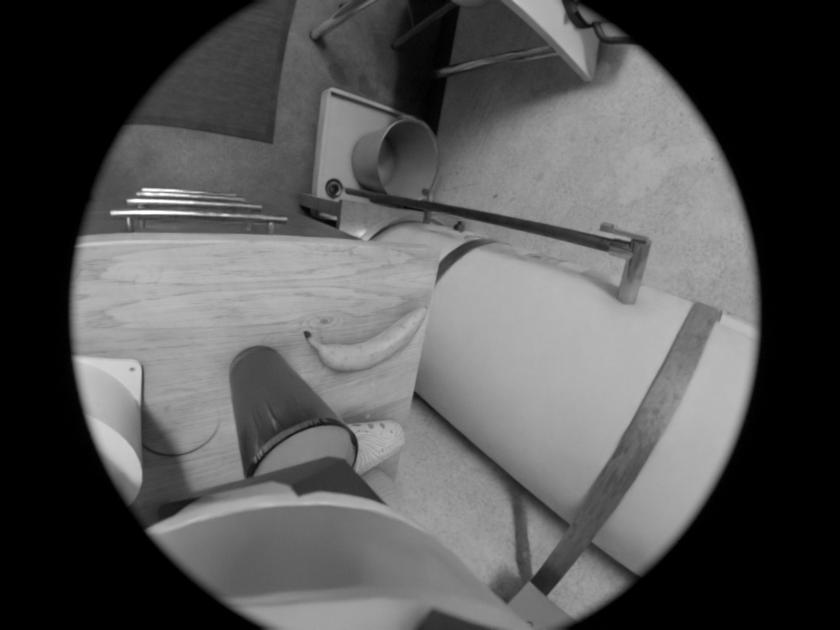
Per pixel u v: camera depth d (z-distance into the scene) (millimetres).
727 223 572
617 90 715
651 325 407
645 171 701
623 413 370
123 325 229
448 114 1189
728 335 356
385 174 1236
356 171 1113
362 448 393
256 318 307
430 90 1243
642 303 444
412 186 1170
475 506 608
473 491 644
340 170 1118
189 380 283
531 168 948
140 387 249
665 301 443
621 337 413
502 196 1043
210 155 866
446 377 596
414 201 768
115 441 189
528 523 583
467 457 737
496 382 506
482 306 563
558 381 436
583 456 397
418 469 678
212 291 270
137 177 758
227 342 296
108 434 183
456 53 1117
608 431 377
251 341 312
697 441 306
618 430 369
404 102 1204
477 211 624
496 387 506
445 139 1217
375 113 1113
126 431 202
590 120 787
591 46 692
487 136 1061
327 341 373
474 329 554
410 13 921
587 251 844
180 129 785
